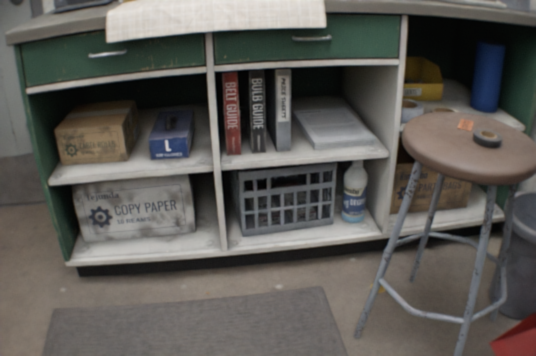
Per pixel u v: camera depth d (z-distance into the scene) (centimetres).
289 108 140.0
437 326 134.3
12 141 184.2
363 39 124.9
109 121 138.6
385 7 119.0
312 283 155.5
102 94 179.7
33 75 114.3
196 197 183.2
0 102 174.5
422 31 186.9
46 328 132.5
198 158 143.3
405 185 164.5
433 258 164.8
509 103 157.8
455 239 134.9
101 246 154.0
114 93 180.5
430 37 188.7
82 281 154.7
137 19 109.3
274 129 146.4
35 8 158.3
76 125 137.0
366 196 173.4
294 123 167.3
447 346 126.5
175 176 150.3
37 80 115.2
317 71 189.7
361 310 143.1
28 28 106.1
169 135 140.8
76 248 152.5
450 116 111.3
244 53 122.1
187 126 146.9
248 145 151.1
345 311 143.0
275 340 132.2
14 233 179.7
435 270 158.6
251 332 135.1
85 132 136.4
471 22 176.0
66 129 135.2
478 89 157.9
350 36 124.0
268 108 154.3
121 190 148.8
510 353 120.1
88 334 131.5
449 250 168.5
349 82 181.4
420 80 181.5
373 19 122.3
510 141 98.1
